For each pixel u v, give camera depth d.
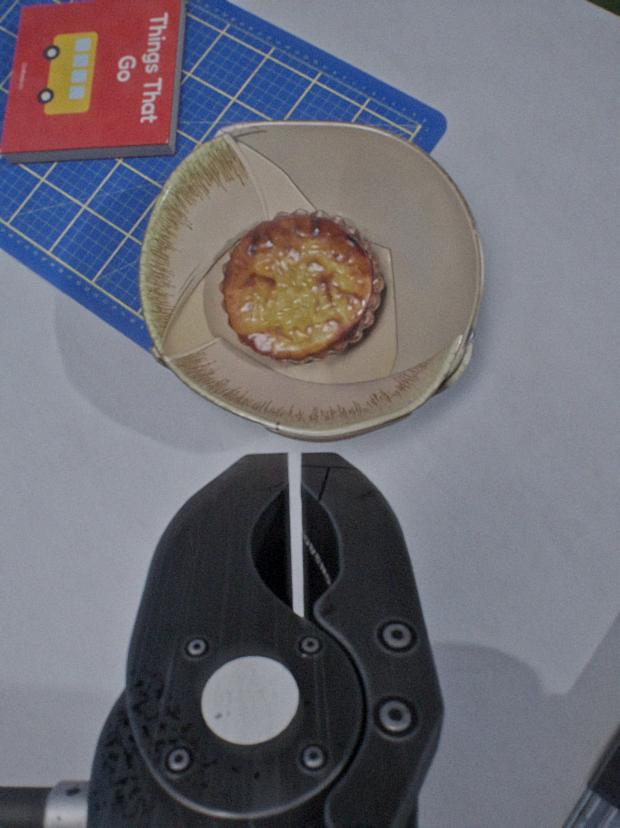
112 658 0.438
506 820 0.392
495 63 0.497
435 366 0.393
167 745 0.105
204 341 0.448
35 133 0.506
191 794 0.097
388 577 0.139
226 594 0.135
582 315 0.450
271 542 0.174
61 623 0.447
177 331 0.435
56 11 0.529
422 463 0.442
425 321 0.432
